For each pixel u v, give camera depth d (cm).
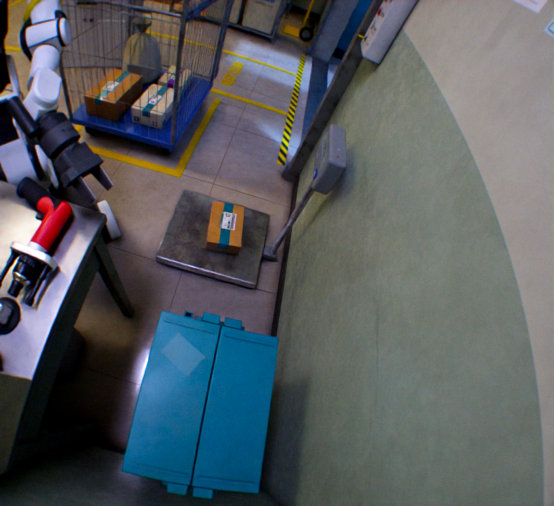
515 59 35.7
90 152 58.5
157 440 52.5
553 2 27.0
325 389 71.3
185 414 57.3
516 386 25.8
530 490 18.3
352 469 48.1
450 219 46.3
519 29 34.6
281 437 87.4
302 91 270.4
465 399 32.1
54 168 129.9
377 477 40.9
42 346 47.5
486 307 34.2
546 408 21.2
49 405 93.1
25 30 49.4
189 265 138.7
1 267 51.2
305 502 58.0
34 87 45.3
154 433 53.1
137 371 114.0
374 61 97.7
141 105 153.2
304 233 137.9
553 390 21.3
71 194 126.5
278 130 225.1
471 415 30.1
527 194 31.6
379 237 69.4
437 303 44.0
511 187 34.6
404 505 32.7
